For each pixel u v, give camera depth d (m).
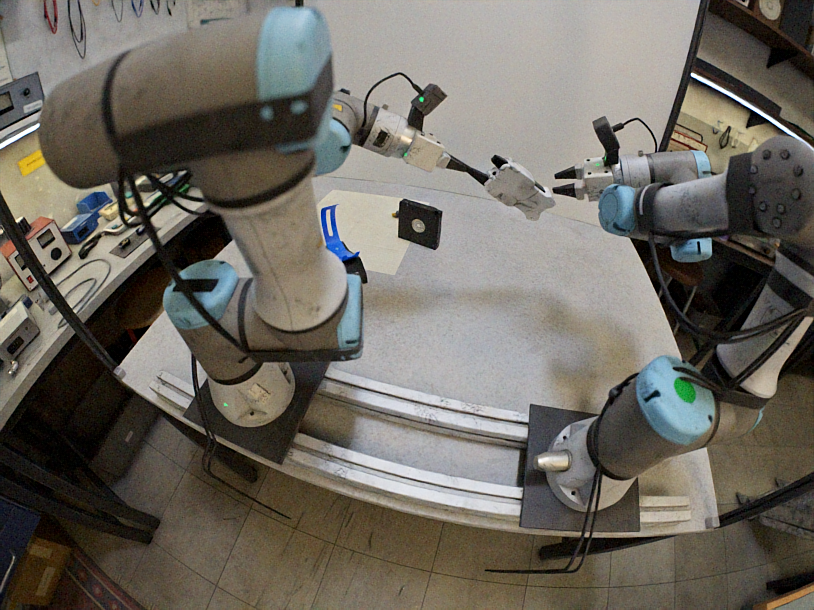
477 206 0.956
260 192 0.145
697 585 0.618
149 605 0.525
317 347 0.293
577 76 0.662
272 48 0.090
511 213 0.943
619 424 0.255
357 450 0.419
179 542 0.730
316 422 0.444
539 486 0.346
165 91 0.089
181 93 0.091
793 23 0.402
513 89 0.742
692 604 0.568
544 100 0.739
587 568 0.770
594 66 0.627
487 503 0.337
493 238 0.828
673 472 0.379
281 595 0.685
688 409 0.203
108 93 0.082
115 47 0.658
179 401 0.394
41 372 0.377
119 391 1.052
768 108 0.745
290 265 0.207
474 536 0.888
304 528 0.869
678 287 1.773
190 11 0.896
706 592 0.584
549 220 0.936
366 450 0.420
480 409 0.434
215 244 1.348
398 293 0.655
